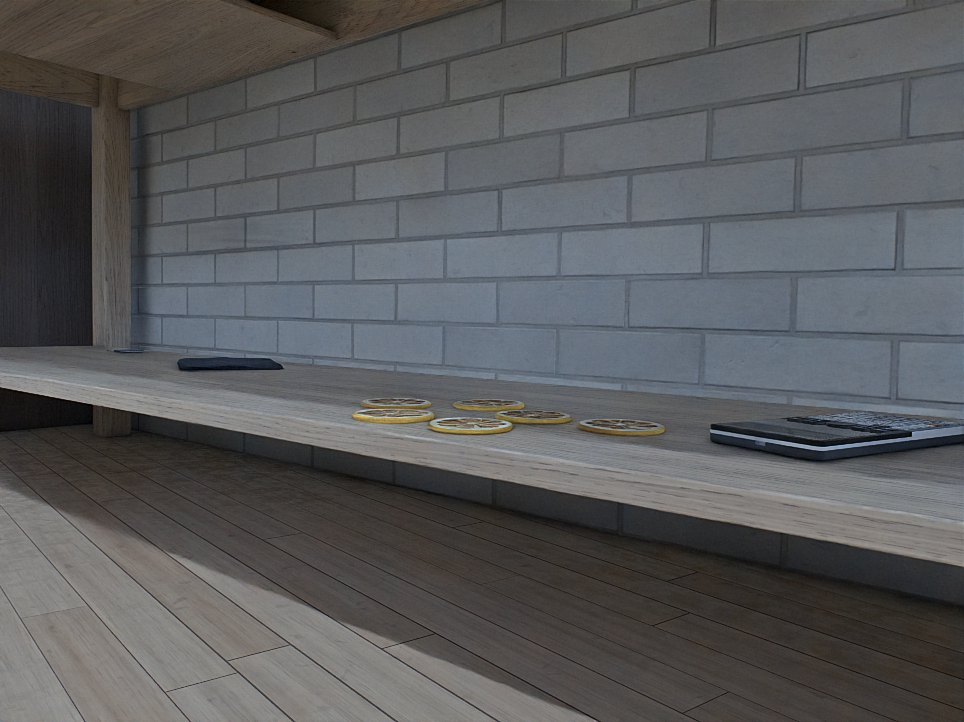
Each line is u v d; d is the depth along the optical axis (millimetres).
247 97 1582
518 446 522
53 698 593
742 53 946
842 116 877
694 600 824
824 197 892
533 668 658
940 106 817
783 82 917
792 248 915
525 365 1162
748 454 508
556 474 483
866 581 874
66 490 1266
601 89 1070
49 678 625
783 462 482
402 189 1313
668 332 1016
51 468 1436
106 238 1766
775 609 803
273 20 1216
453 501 1241
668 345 1017
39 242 1887
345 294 1410
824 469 462
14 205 1843
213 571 887
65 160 1922
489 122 1193
